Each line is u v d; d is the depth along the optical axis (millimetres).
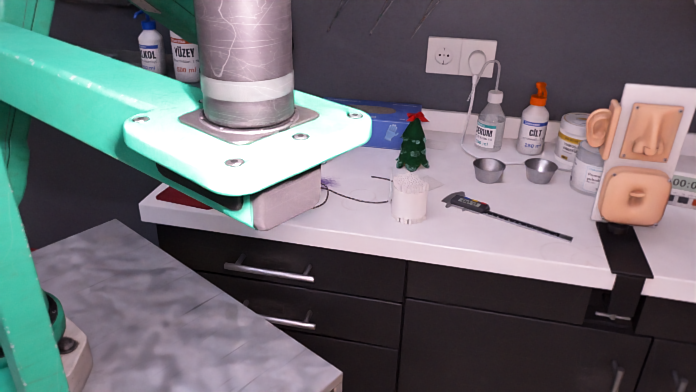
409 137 1148
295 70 1394
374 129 1250
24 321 443
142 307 868
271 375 751
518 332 991
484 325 1000
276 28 160
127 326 830
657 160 869
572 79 1257
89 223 1782
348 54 1346
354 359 1109
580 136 1171
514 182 1130
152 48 1335
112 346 794
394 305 1026
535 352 1002
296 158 160
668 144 855
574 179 1097
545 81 1271
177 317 849
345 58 1352
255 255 1046
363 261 997
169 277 936
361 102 1336
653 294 875
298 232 975
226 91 164
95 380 740
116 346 794
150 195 1054
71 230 1813
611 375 987
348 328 1076
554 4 1196
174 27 792
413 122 1146
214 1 153
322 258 1014
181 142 163
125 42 1466
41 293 447
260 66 161
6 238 412
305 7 1318
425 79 1331
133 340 805
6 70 259
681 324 911
